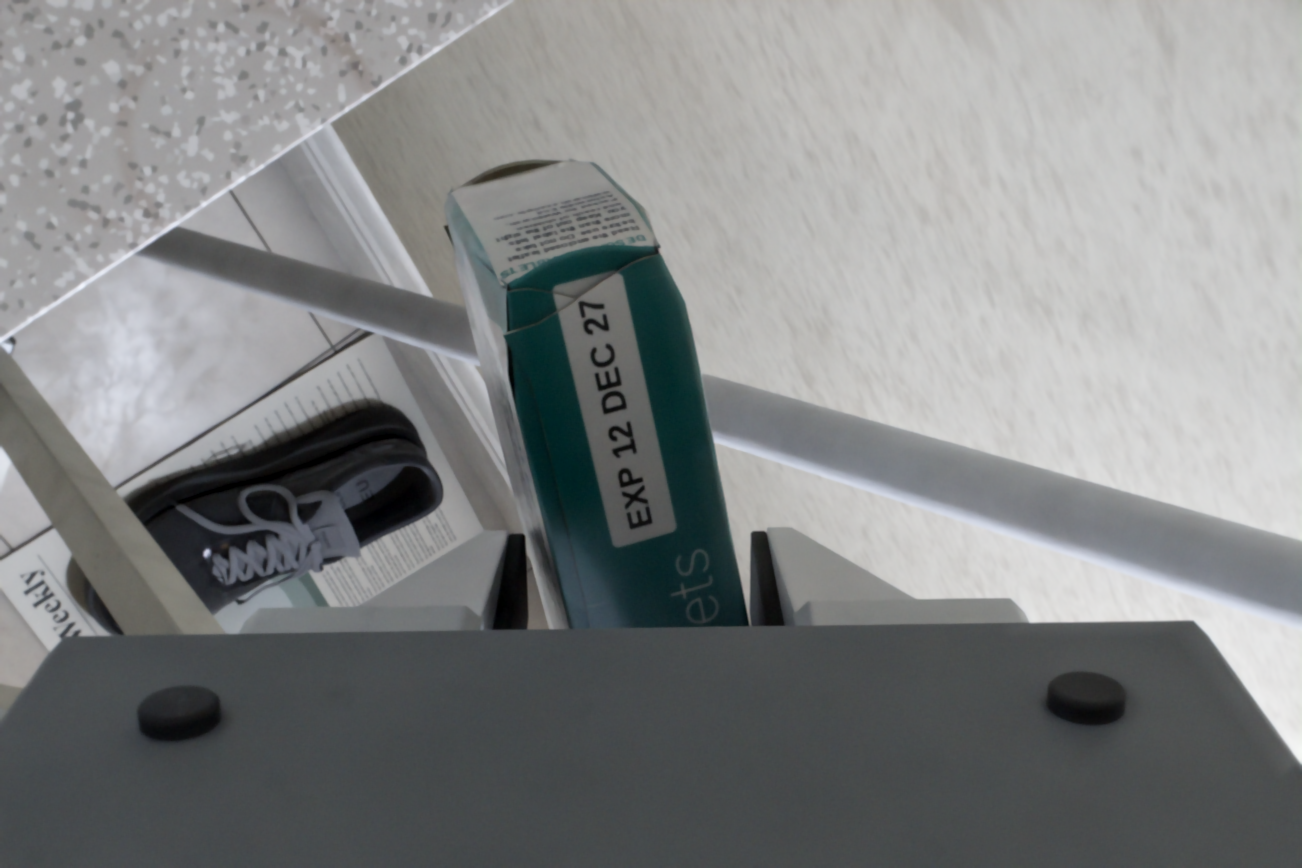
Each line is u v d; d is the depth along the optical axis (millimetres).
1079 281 544
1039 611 747
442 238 1186
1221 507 563
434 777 122
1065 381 594
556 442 171
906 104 560
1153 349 535
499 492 1545
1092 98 476
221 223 1368
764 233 724
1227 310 489
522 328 165
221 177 445
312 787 121
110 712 131
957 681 137
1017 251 564
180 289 1370
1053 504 500
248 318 1409
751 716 131
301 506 1393
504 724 130
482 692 135
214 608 1422
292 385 1447
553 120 846
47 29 410
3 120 412
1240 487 546
